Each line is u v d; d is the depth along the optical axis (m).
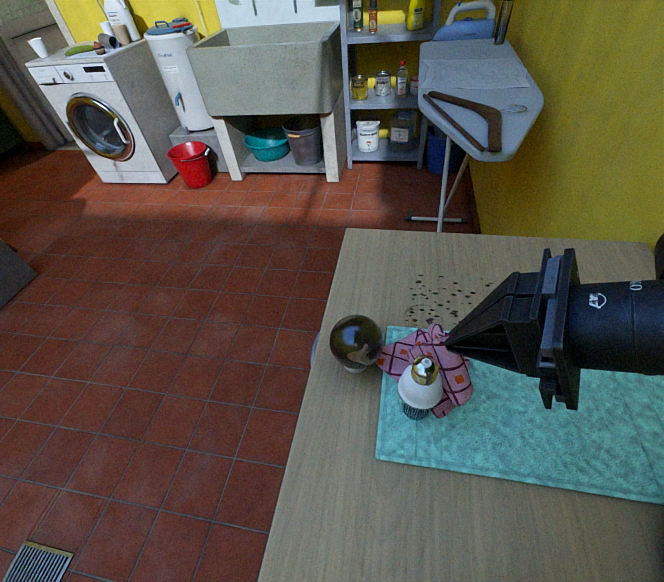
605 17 0.780
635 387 0.404
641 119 0.633
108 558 1.039
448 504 0.343
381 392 0.426
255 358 1.489
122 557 1.038
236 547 1.033
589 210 0.782
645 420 0.378
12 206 2.591
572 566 0.304
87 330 1.675
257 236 2.079
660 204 0.570
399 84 2.147
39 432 1.333
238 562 1.008
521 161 1.267
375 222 2.080
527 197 1.177
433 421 0.396
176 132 2.549
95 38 2.459
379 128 2.609
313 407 0.424
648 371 0.204
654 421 0.377
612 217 0.695
